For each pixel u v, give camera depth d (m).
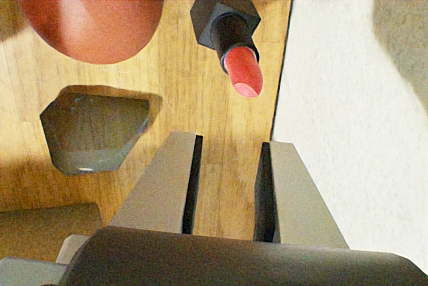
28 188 0.291
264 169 0.115
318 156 0.221
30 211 0.299
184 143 0.119
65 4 0.164
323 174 0.215
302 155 0.243
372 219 0.168
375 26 0.159
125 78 0.253
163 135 0.281
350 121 0.184
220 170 0.305
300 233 0.093
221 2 0.198
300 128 0.245
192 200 0.103
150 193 0.100
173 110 0.271
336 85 0.196
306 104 0.234
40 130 0.266
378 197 0.163
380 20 0.155
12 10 0.220
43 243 0.278
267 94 0.274
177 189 0.102
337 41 0.192
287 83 0.264
